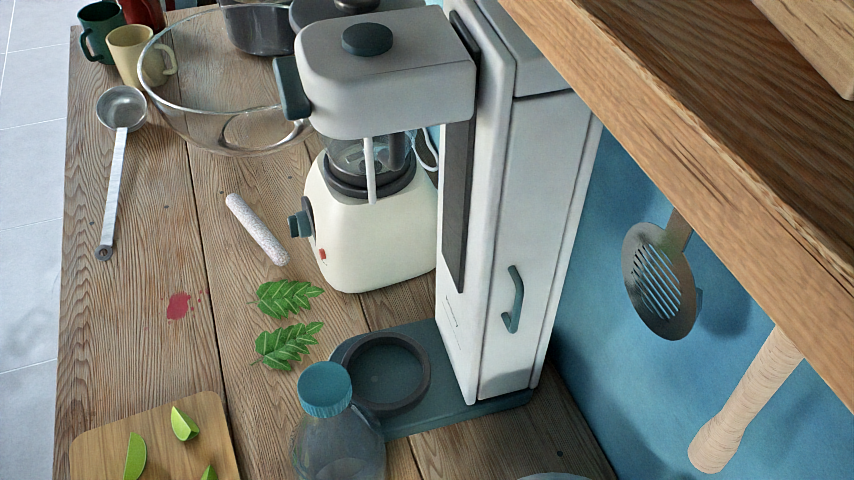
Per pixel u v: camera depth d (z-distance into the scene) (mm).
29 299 2027
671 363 577
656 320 506
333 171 832
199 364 833
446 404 763
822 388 415
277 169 1087
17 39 3055
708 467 476
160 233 987
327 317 883
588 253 678
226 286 919
